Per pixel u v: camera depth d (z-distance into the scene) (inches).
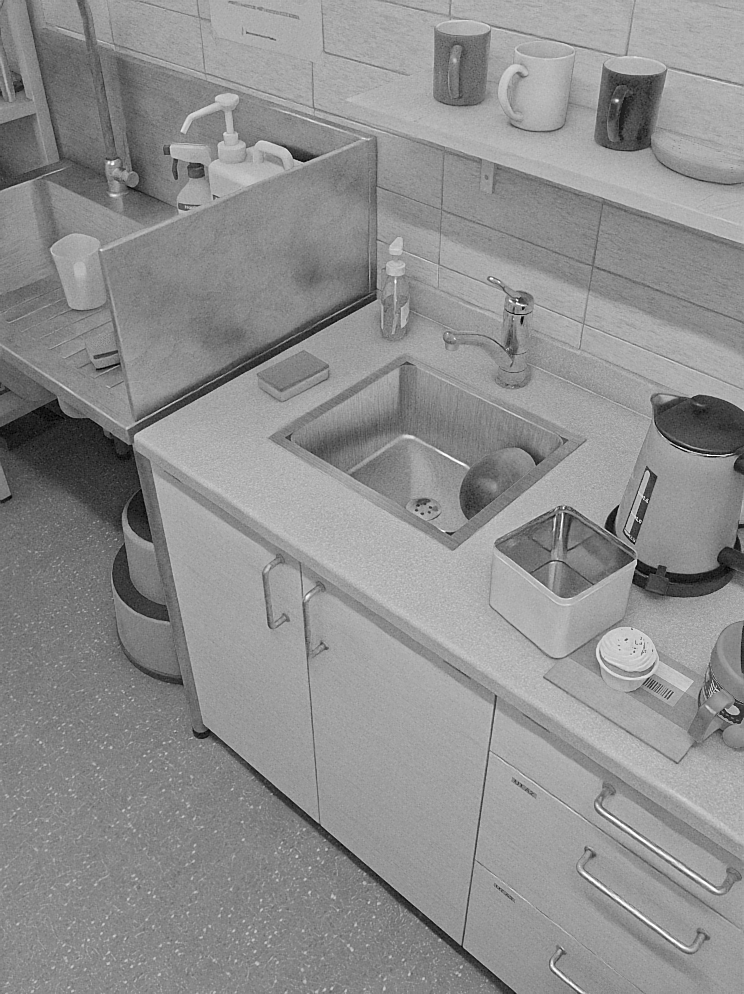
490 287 64.72
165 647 85.79
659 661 45.18
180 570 66.50
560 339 62.77
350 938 70.73
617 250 56.42
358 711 58.29
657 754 41.51
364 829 66.96
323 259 66.27
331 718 61.49
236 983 68.30
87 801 79.44
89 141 88.08
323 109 67.10
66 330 68.41
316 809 71.42
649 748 41.75
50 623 94.32
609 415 60.29
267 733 70.55
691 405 45.19
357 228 67.50
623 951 50.79
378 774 60.83
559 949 55.40
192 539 62.52
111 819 78.18
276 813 78.55
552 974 58.02
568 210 57.40
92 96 84.12
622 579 44.84
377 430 65.56
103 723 85.34
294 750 68.57
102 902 72.87
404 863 65.11
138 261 54.45
